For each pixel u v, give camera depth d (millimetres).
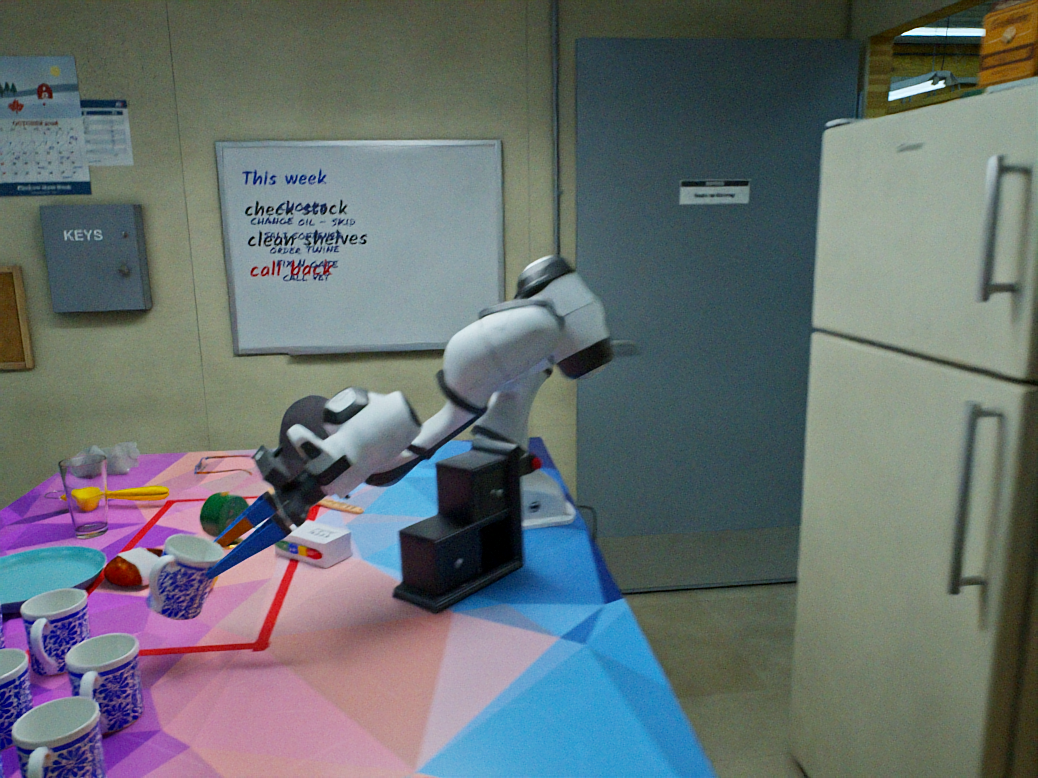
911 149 1545
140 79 2745
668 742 986
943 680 1521
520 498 1462
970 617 1438
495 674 1141
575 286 1351
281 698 1092
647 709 1053
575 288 1349
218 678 1143
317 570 1494
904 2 2688
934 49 9461
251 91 2798
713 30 2960
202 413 2996
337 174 2877
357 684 1122
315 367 3016
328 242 2920
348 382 3043
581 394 3012
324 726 1030
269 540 1169
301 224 2894
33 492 1966
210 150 2818
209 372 2969
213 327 2939
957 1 2439
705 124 2864
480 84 2892
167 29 2725
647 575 3191
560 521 1693
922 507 1561
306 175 2864
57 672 1157
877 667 1742
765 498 3183
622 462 3085
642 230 2915
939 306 1485
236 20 2747
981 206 1365
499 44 2873
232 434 3026
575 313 1333
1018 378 1303
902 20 2703
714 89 2843
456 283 3009
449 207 2951
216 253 2889
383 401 1262
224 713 1061
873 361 1705
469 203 2957
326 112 2843
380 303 2987
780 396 3104
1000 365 1337
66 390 2916
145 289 2829
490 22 2854
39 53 2690
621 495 3112
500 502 1450
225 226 2858
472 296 3027
